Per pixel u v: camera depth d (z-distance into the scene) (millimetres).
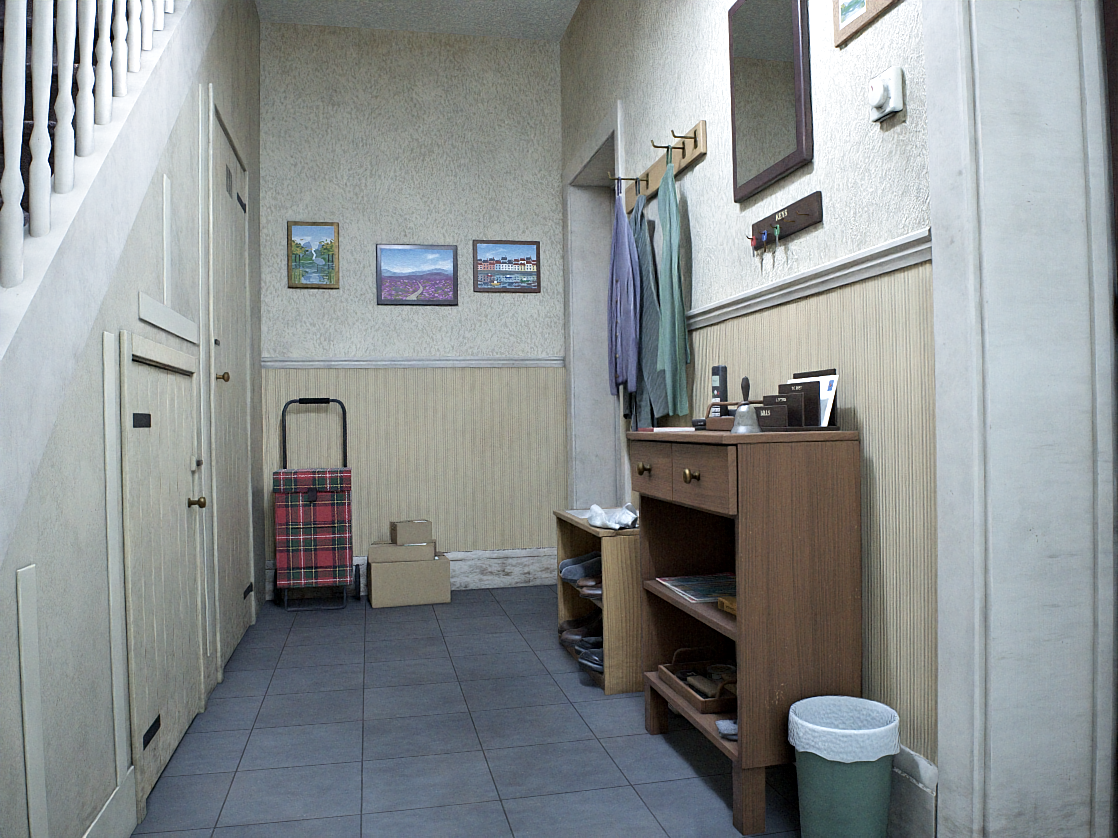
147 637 1903
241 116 3478
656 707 2234
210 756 2116
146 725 1864
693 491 1839
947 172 1441
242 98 3505
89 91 1590
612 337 3062
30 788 1197
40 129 1360
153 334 2022
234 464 3212
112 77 1806
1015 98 1399
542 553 4359
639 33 3124
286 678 2787
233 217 3265
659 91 2927
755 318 2238
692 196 2653
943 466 1466
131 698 1737
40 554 1290
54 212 1419
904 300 1605
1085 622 1425
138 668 1770
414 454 4241
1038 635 1403
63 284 1380
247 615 3443
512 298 4350
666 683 2167
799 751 1570
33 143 1354
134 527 1775
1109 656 1422
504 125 4344
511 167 4351
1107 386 1422
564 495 4404
